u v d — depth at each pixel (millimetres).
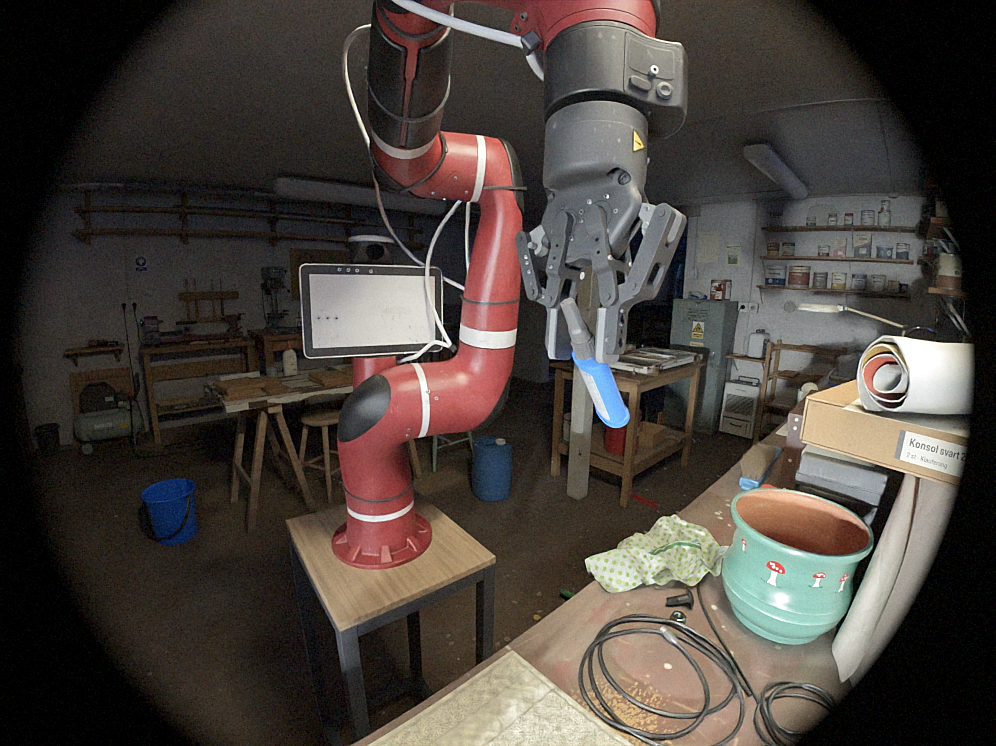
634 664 461
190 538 2032
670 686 427
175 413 3676
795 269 3211
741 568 504
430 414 711
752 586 481
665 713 389
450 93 1750
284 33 1231
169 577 1726
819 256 3054
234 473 2410
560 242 303
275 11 1109
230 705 1156
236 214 3602
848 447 354
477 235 711
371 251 802
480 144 629
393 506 799
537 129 2168
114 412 3044
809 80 1429
